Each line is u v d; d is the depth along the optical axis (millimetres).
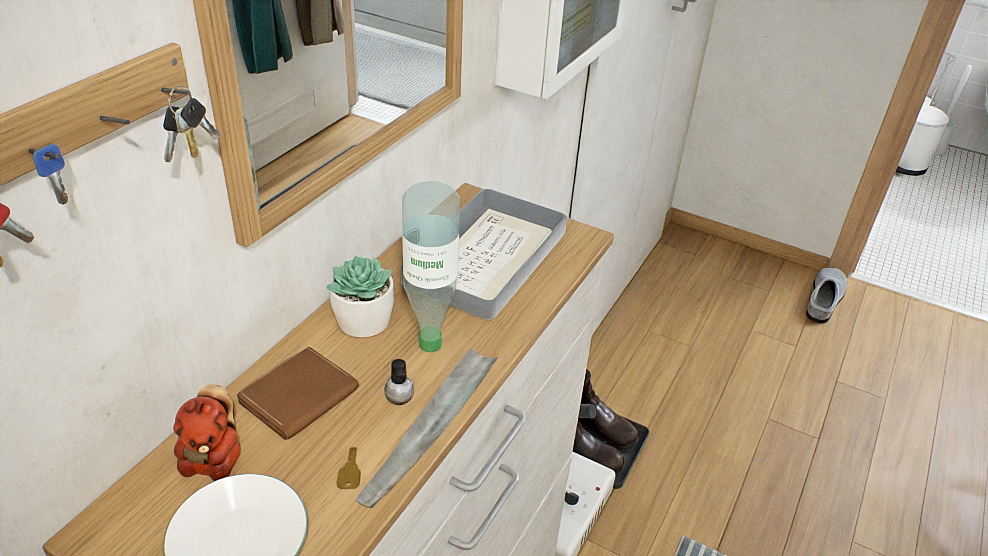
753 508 2041
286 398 946
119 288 780
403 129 1109
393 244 1224
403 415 958
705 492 2072
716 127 2767
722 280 2773
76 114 661
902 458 2194
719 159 2823
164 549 770
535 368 1161
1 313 676
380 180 1136
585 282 1244
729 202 2892
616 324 2566
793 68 2538
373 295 1011
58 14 631
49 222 687
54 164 635
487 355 1045
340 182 1050
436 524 1006
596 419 2162
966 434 2274
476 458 1059
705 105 2745
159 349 858
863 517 2036
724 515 2020
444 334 1072
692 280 2765
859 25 2381
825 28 2431
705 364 2443
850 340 2563
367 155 1051
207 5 735
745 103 2673
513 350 1055
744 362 2459
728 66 2636
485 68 1303
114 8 672
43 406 748
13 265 670
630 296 2680
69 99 651
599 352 2461
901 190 3307
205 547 798
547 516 1591
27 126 627
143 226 780
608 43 1490
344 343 1049
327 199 1037
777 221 2839
